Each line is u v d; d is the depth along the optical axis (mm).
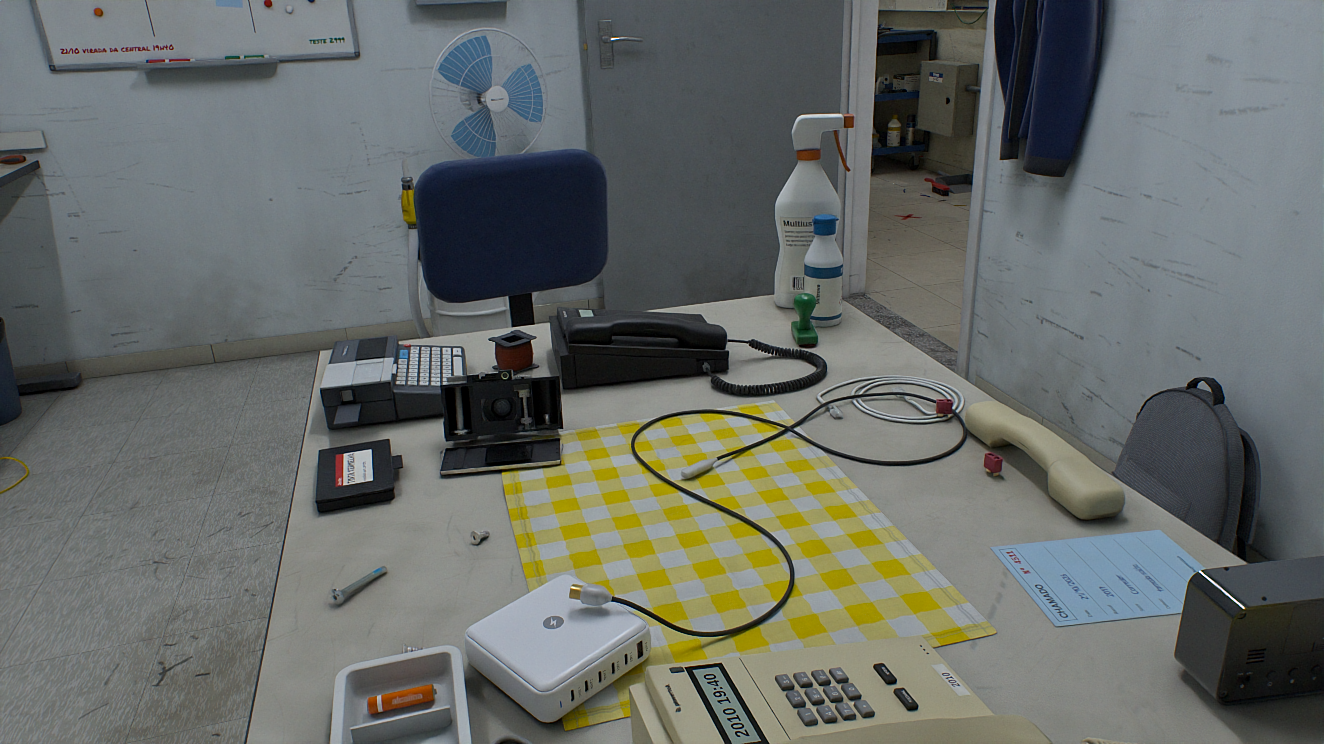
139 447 2742
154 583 2097
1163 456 1880
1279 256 1781
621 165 3318
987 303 2707
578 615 668
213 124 3095
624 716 618
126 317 3235
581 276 2035
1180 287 2017
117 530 2315
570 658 626
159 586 2085
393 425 1053
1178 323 2035
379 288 3423
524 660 627
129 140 3049
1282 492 1846
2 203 3021
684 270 3514
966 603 714
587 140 3432
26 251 3086
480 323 2411
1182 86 1943
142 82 3002
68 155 3021
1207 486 1780
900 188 5628
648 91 3247
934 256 4250
